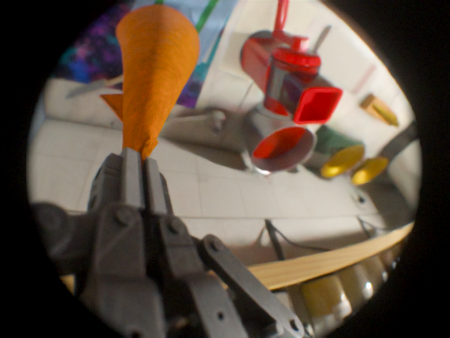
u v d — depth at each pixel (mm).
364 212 872
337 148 697
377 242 312
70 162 404
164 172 512
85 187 384
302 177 824
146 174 73
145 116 98
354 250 266
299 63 276
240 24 383
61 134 440
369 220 857
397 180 850
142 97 106
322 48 442
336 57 467
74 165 404
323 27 407
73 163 406
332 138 697
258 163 642
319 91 250
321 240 606
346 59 474
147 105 103
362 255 266
